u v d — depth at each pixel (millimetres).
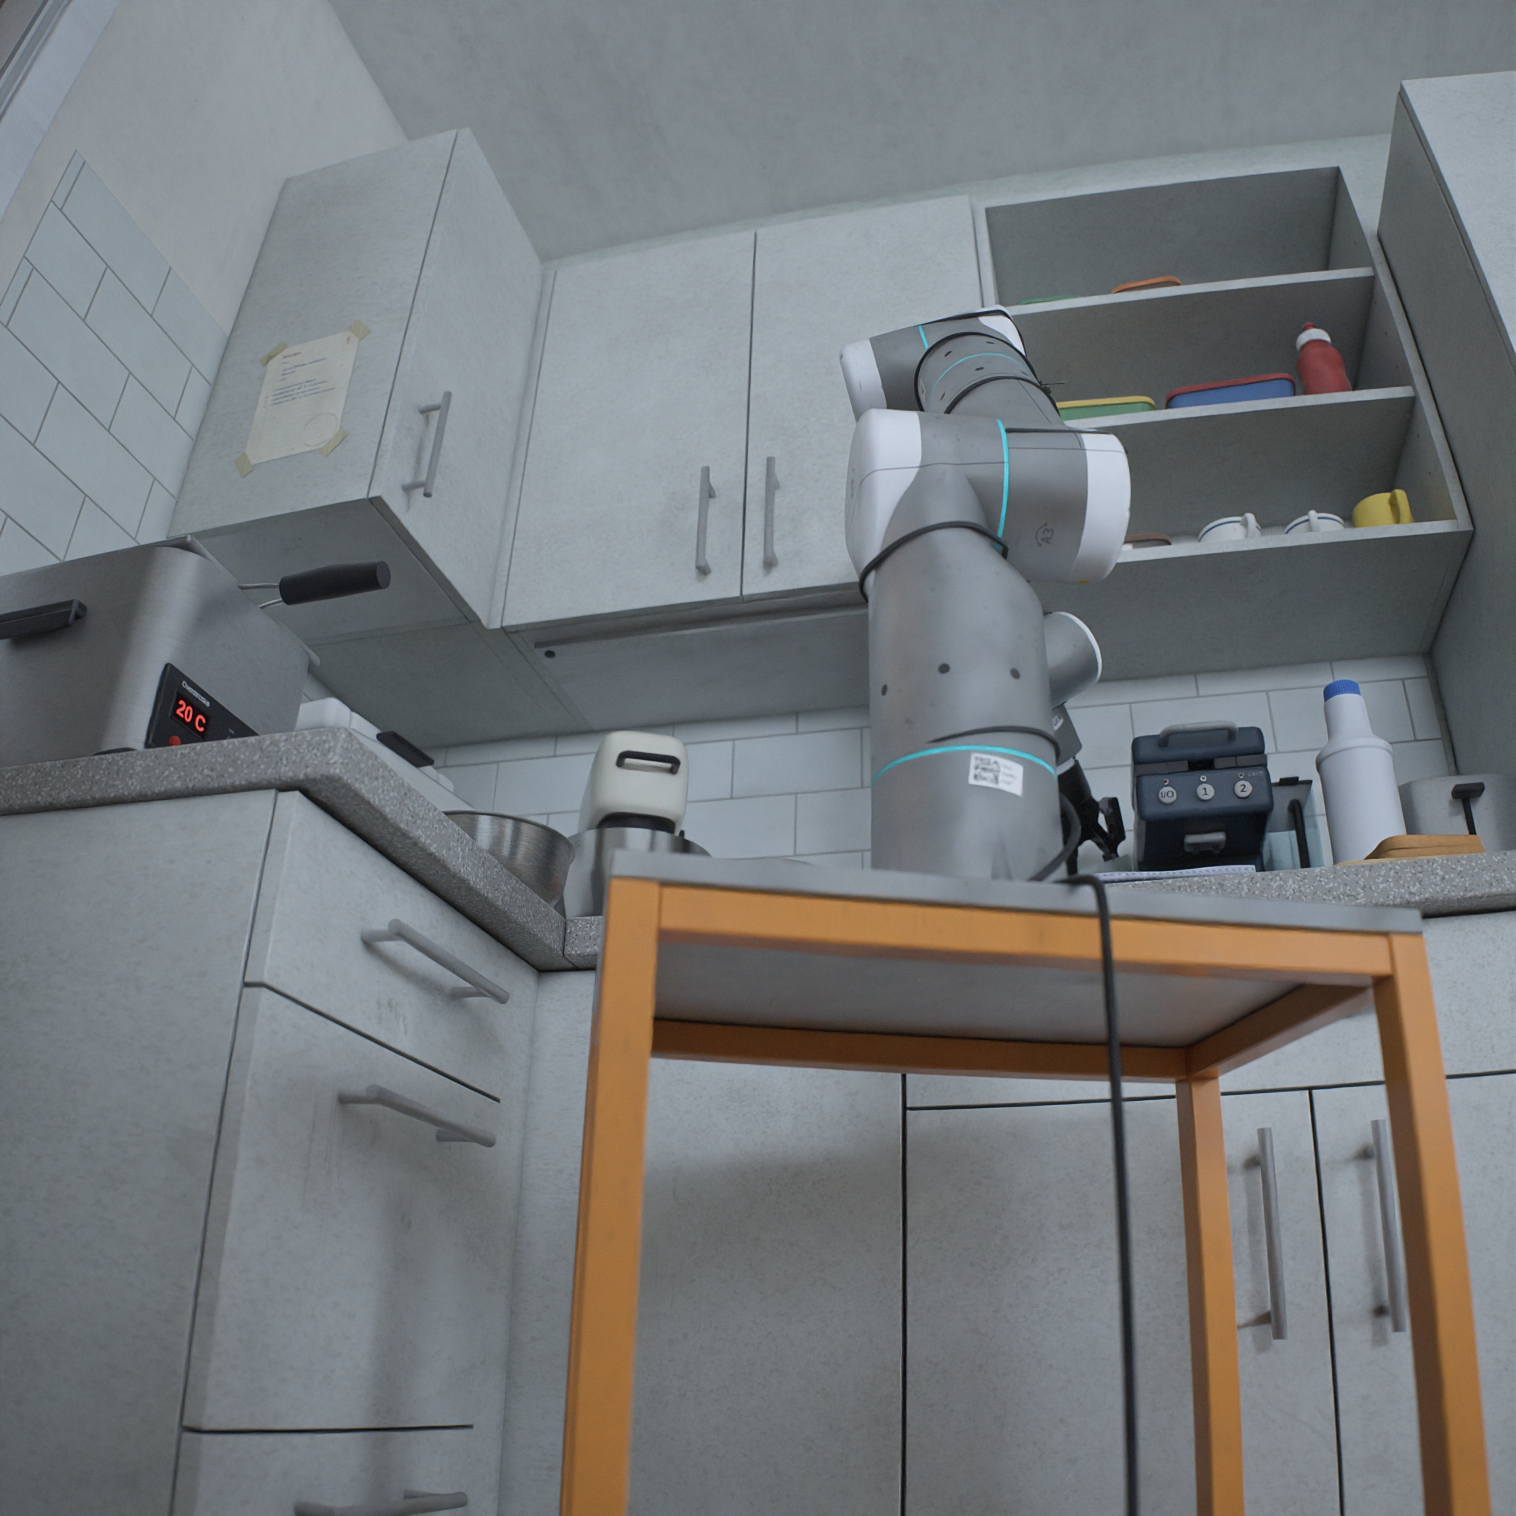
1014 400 1007
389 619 1782
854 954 663
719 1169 1135
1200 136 2249
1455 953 1036
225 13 1752
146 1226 773
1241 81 2127
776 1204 1108
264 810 888
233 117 1777
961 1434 985
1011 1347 1004
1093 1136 1060
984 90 2200
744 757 1981
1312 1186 992
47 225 1394
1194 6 1998
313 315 1724
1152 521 1892
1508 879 1013
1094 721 1850
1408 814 1315
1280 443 1709
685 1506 1014
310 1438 807
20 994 882
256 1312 774
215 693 1114
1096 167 2333
